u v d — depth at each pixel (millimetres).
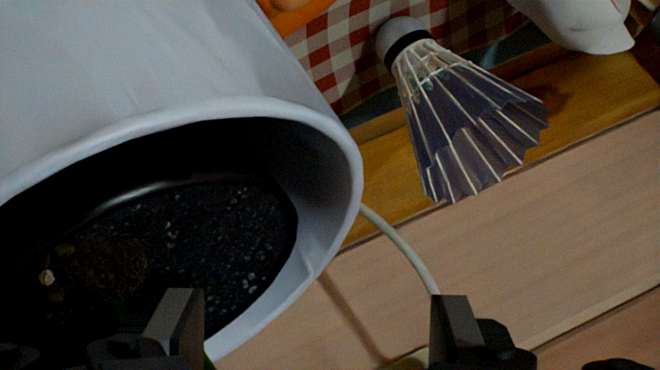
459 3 582
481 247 797
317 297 768
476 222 808
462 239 799
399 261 787
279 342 748
